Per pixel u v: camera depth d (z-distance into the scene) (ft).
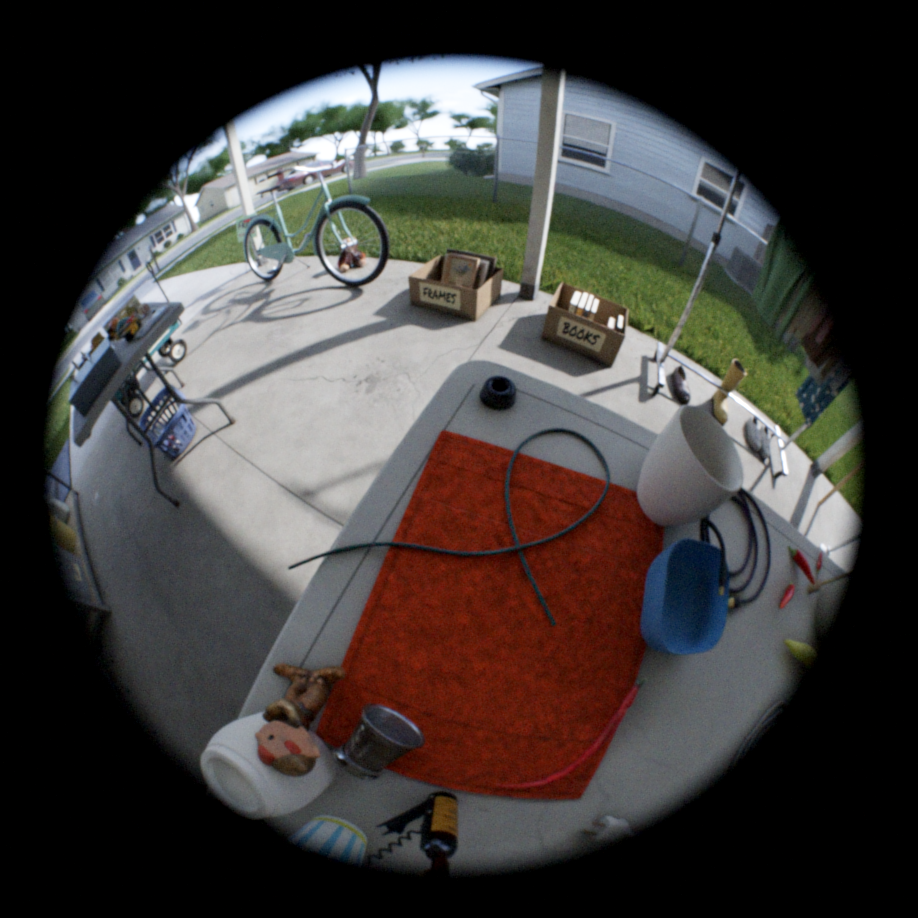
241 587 2.934
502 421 1.049
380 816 0.400
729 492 0.557
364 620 0.727
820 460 3.350
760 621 0.622
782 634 0.555
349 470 3.721
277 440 3.948
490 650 0.693
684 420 0.757
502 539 0.839
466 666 0.672
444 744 0.556
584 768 0.478
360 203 4.203
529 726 0.578
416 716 0.599
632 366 4.748
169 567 2.911
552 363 4.661
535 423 1.047
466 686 0.645
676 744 0.460
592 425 1.048
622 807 0.358
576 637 0.699
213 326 5.823
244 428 4.070
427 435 1.021
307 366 4.670
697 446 0.797
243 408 4.273
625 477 0.947
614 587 0.761
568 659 0.670
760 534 0.806
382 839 0.339
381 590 0.769
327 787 0.444
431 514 0.876
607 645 0.679
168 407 4.016
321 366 4.651
